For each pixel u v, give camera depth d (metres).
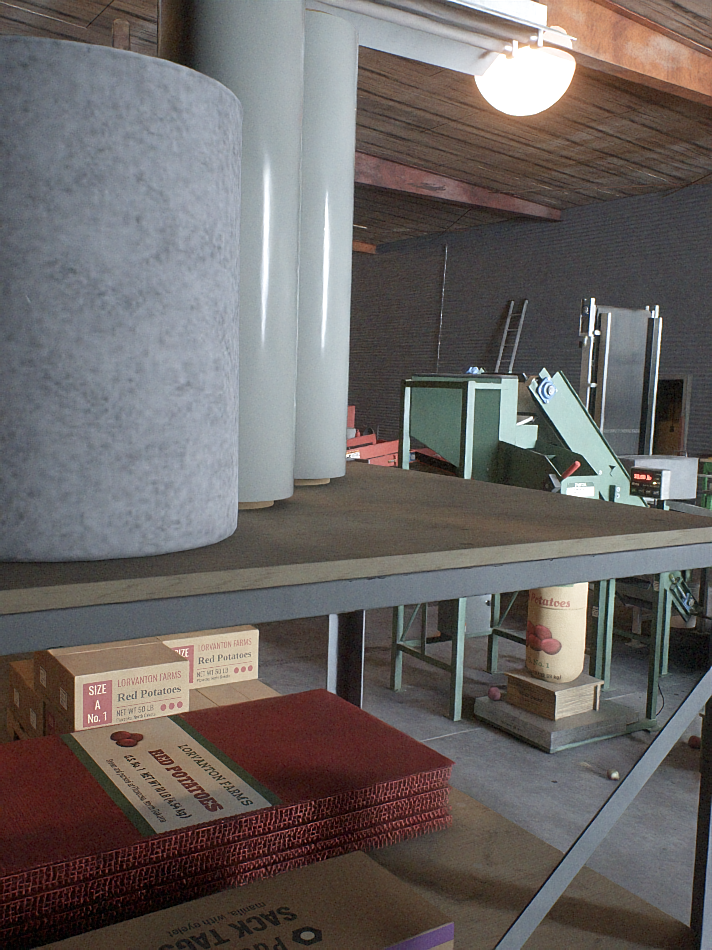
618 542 0.674
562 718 4.943
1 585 0.454
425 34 2.040
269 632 6.940
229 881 0.860
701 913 0.769
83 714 3.854
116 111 0.500
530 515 0.764
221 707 1.136
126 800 0.874
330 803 0.921
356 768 0.963
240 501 0.730
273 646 6.575
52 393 0.500
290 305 0.747
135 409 0.520
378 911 0.709
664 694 5.786
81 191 0.496
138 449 0.523
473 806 1.041
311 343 0.910
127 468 0.520
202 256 0.547
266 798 0.889
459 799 1.058
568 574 0.648
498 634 6.041
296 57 0.729
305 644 6.651
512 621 7.493
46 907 0.763
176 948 0.655
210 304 0.557
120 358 0.513
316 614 0.540
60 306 0.497
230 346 0.586
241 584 0.513
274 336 0.732
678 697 5.736
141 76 0.506
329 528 0.664
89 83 0.493
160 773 0.936
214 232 0.556
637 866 3.668
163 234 0.522
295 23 0.724
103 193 0.500
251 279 0.715
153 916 0.693
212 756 0.984
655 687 5.157
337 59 0.895
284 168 0.725
